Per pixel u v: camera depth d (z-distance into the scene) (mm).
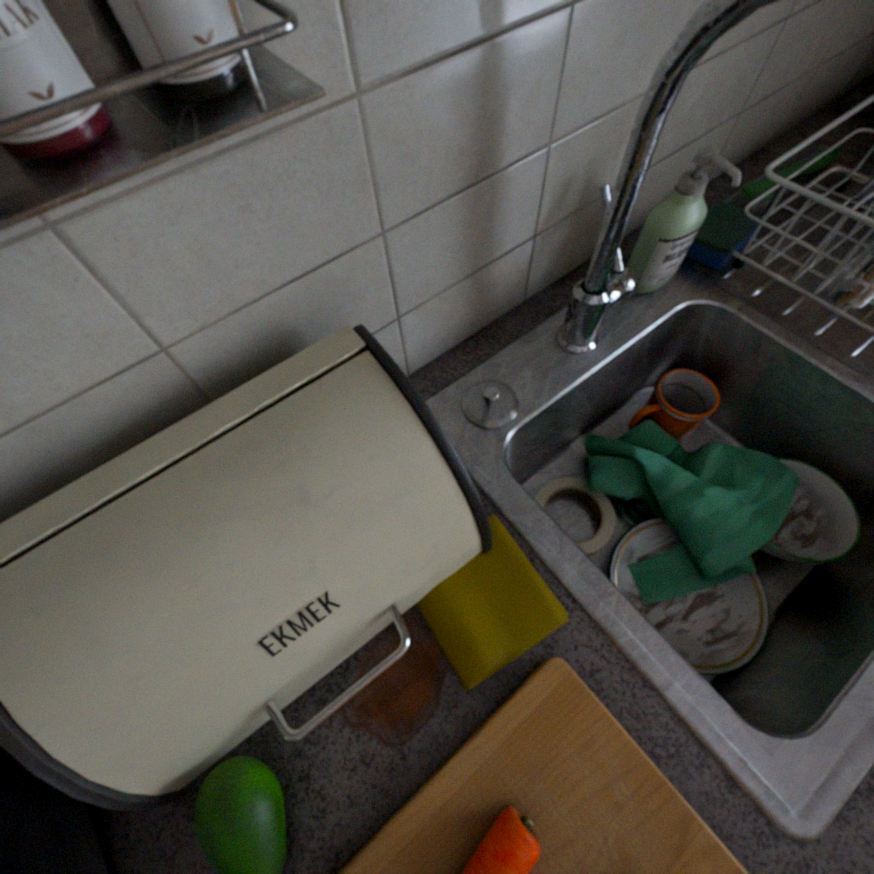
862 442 518
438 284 457
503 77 336
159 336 309
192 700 296
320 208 318
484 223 437
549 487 614
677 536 578
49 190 163
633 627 388
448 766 332
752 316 553
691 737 349
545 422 541
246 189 278
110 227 247
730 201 649
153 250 269
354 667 388
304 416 324
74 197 163
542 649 386
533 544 428
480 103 340
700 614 535
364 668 388
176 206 260
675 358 656
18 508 334
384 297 421
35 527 288
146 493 300
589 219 552
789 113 703
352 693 331
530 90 360
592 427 682
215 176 262
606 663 378
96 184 165
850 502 538
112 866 324
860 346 525
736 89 555
